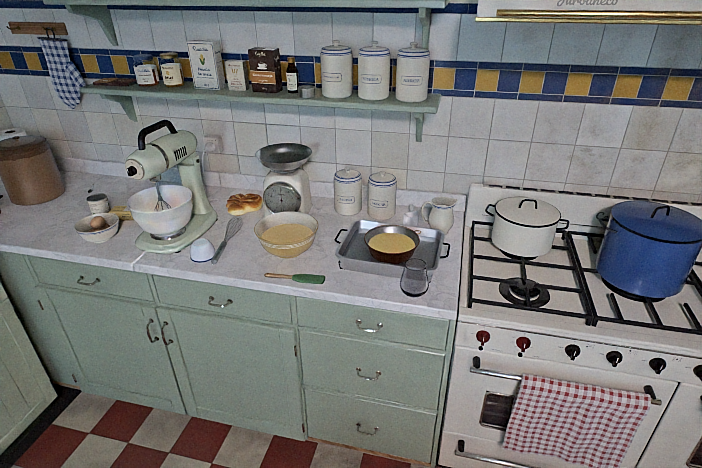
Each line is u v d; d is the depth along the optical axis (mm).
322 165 1929
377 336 1479
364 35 1628
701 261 1595
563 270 1558
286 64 1749
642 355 1270
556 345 1324
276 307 1524
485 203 1742
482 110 1659
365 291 1409
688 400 1309
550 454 1463
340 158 1893
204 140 1966
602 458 1401
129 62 1906
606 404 1295
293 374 1645
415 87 1531
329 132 1847
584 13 929
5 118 2189
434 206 1639
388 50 1534
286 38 1700
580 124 1605
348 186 1757
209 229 1747
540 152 1684
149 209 1678
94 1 1566
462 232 1712
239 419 1871
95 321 1787
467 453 1587
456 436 1628
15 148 1827
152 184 2110
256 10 1673
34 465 1884
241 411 1853
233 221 1800
